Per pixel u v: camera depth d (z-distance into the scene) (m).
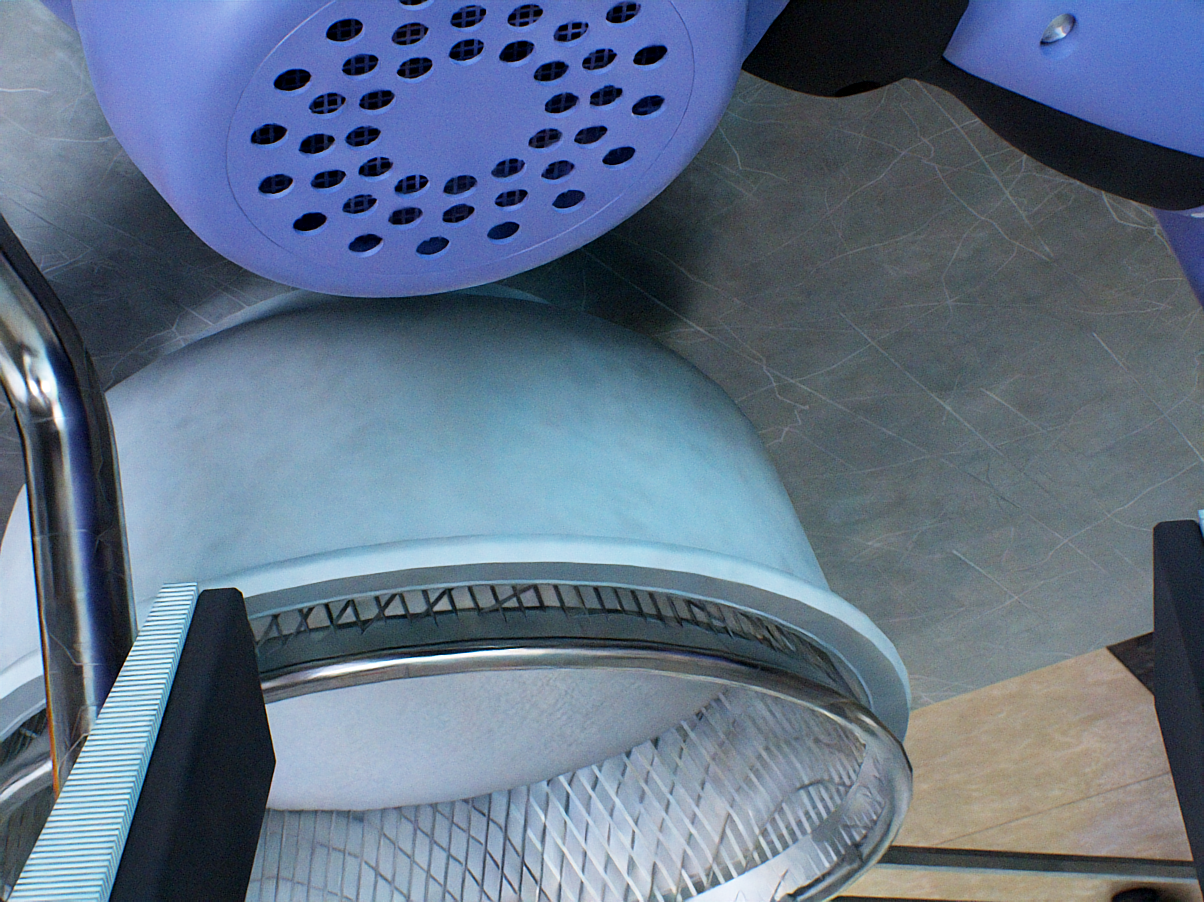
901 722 0.469
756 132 0.447
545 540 0.399
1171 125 0.358
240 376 0.430
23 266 0.347
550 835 0.537
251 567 0.397
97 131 0.423
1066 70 0.345
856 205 0.470
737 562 0.413
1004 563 0.601
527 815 0.533
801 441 0.540
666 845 0.522
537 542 0.398
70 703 0.327
